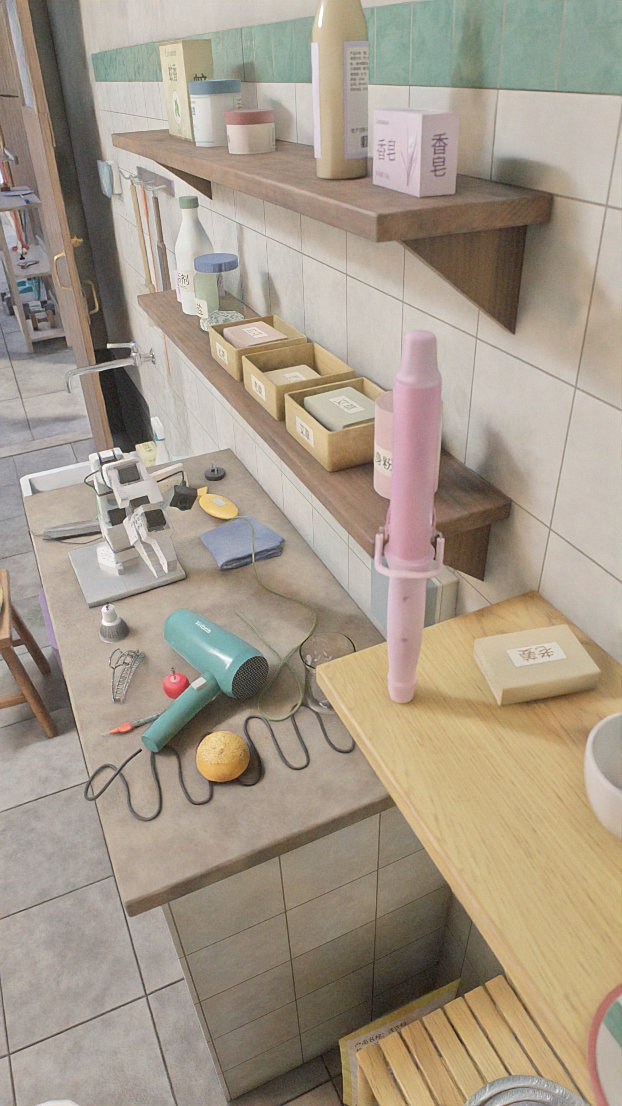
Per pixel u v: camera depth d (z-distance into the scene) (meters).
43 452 3.555
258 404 0.986
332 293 1.019
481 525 0.758
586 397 0.619
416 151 0.571
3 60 4.669
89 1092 1.323
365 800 0.927
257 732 1.026
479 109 0.638
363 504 0.763
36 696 1.978
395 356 0.904
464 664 0.675
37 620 2.490
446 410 0.830
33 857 1.742
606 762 0.542
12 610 2.074
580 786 0.559
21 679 1.930
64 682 2.238
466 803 0.551
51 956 1.540
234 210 1.292
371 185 0.648
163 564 1.000
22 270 4.609
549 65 0.550
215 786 0.952
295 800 0.930
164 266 1.725
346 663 0.681
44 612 2.098
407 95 0.729
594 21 0.500
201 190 1.370
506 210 0.574
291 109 0.977
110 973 1.509
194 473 1.660
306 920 1.049
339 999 1.259
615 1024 0.411
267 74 1.014
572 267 0.591
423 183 0.581
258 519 1.489
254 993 1.107
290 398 0.874
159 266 1.942
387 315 0.894
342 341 1.032
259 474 1.597
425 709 0.631
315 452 0.841
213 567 1.357
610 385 0.589
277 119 1.026
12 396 4.169
